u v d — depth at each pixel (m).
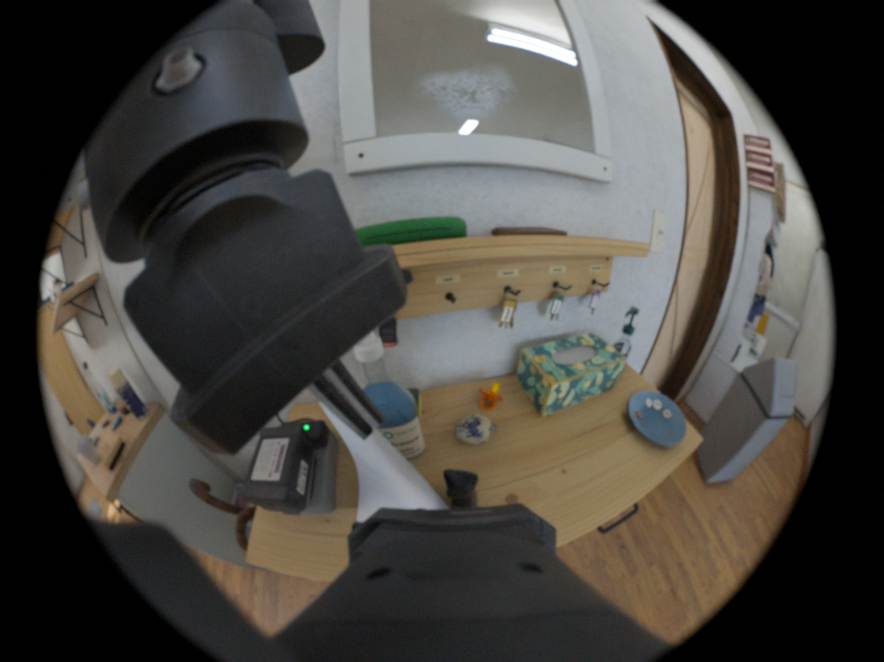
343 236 0.069
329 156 0.245
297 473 0.216
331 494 0.260
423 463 0.328
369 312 0.082
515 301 0.370
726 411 0.539
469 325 0.423
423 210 0.311
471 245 0.252
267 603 0.324
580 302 0.438
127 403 0.249
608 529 0.221
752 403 0.343
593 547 0.561
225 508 0.237
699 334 0.795
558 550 0.608
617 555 0.475
